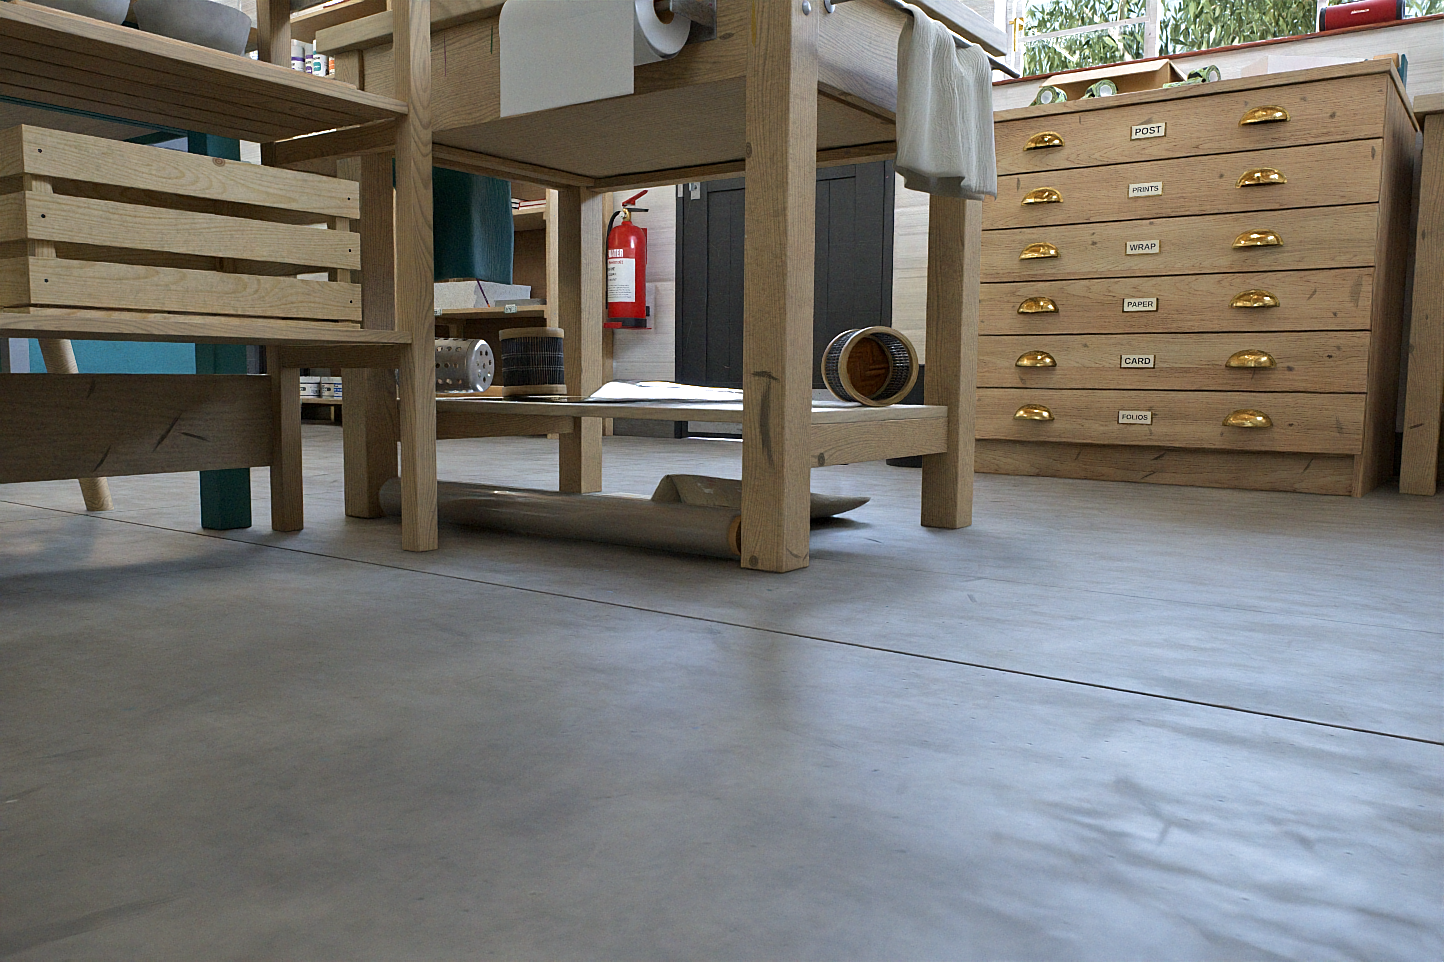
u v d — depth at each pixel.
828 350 1.756
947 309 1.794
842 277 3.845
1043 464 2.801
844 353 1.653
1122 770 0.704
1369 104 2.295
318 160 1.620
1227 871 0.561
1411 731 0.789
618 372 4.463
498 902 0.521
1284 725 0.800
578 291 2.257
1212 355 2.506
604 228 4.372
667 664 0.951
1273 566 1.483
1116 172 2.599
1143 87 2.867
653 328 4.345
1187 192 2.511
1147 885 0.545
